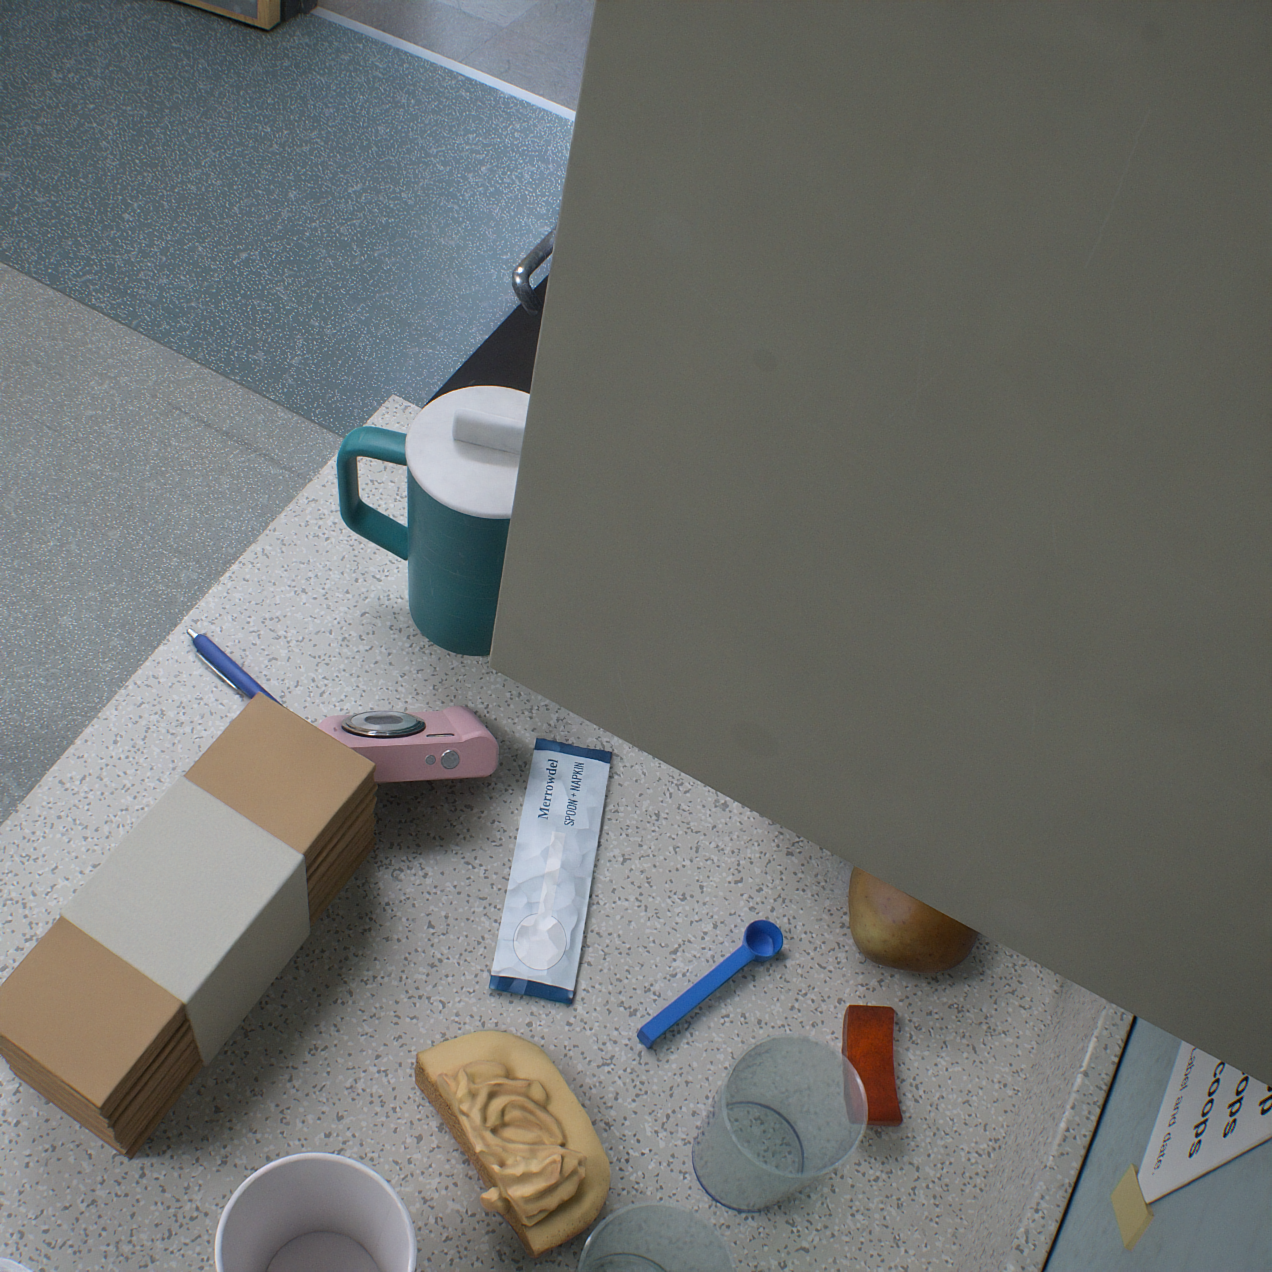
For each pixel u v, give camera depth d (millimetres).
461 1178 749
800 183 232
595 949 837
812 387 262
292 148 2604
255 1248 665
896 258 233
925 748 321
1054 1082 769
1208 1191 539
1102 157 202
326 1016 787
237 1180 727
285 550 960
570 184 255
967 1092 822
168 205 2465
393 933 821
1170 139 195
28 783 1807
